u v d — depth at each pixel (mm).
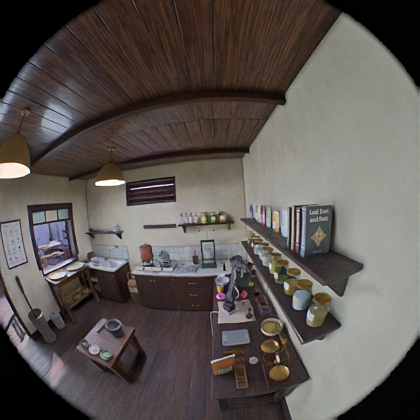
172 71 570
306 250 550
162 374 958
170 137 1545
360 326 258
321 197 653
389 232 239
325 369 308
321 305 429
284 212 933
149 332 1705
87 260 2528
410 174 130
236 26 265
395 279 173
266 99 801
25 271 814
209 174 2691
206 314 2243
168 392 691
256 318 1166
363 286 325
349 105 309
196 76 643
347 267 376
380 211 284
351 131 357
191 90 781
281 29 232
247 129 1456
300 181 854
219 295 1598
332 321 421
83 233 2580
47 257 2281
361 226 383
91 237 2820
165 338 1625
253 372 571
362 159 341
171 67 534
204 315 2217
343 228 493
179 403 549
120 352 848
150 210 2753
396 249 198
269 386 409
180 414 385
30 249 1049
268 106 980
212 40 364
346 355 240
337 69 256
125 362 927
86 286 2120
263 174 1593
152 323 1929
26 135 398
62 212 1984
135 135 1326
